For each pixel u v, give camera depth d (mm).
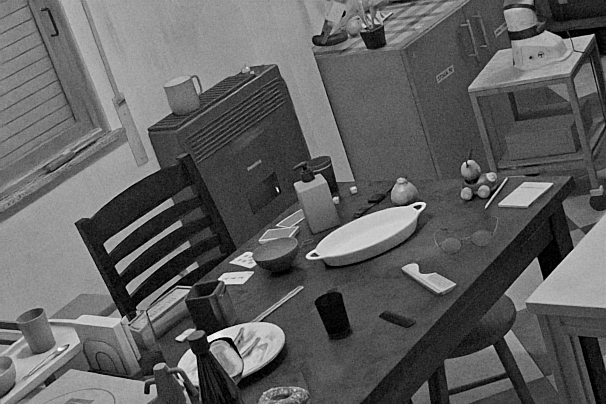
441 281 2688
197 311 2798
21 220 3887
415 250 2894
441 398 3100
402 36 4697
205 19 4527
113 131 4171
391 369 2424
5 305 3837
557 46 4468
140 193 3470
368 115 4788
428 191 3201
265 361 2566
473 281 2657
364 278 2843
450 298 2617
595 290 2280
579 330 2291
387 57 4599
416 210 3005
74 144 4083
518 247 2800
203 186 3608
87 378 2718
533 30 4477
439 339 2616
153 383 2068
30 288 3910
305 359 2574
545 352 3749
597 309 2227
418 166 4762
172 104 4276
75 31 4061
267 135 4526
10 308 3851
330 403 2378
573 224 4491
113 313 4173
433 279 2704
